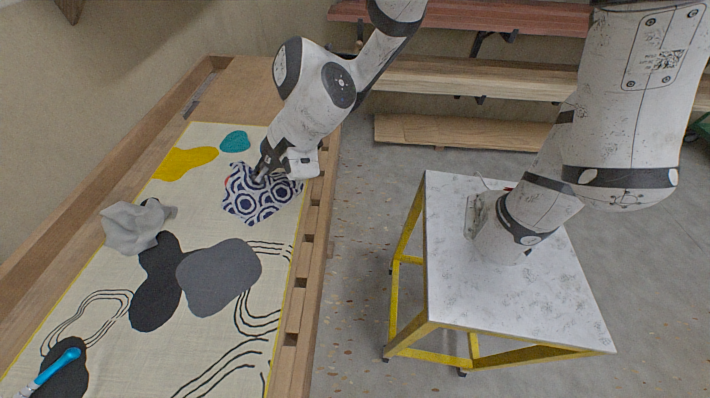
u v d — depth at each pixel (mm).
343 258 1481
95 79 707
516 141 2101
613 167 311
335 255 1490
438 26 1439
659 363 1220
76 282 503
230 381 417
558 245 654
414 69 1835
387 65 438
